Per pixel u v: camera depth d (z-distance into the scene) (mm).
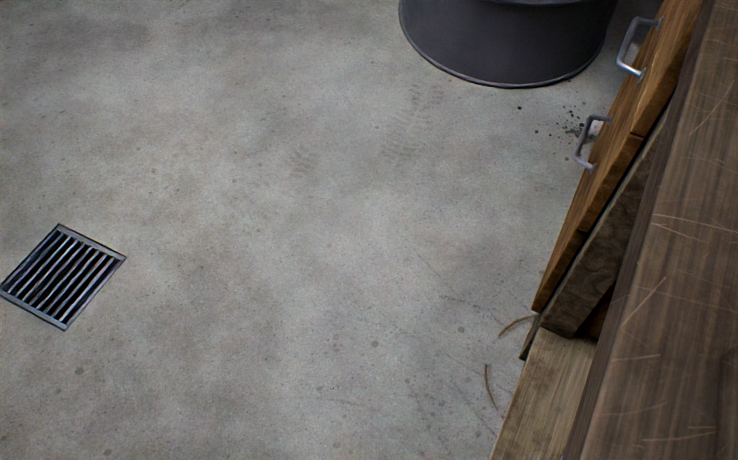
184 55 1684
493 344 1225
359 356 1207
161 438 1113
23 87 1605
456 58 1608
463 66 1616
